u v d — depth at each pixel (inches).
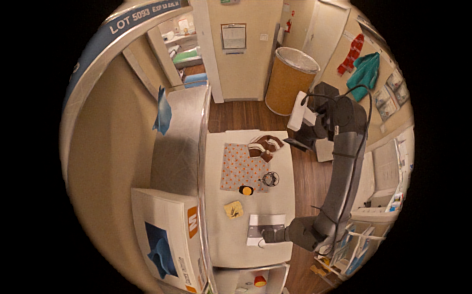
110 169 3.98
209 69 46.92
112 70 3.20
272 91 57.59
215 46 35.96
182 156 8.92
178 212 4.86
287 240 7.83
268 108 69.80
